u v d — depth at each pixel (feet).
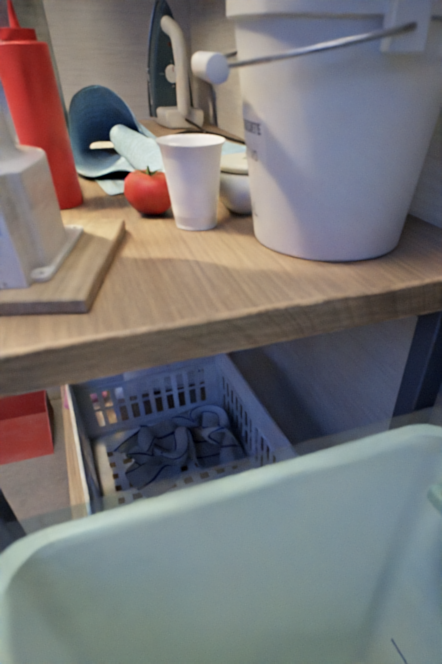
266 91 1.129
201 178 1.459
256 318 1.132
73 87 3.751
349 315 1.243
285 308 1.148
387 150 1.157
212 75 1.074
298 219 1.297
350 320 1.255
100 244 1.343
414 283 1.268
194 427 3.634
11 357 0.953
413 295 1.288
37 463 4.620
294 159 1.190
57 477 4.476
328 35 0.985
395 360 2.160
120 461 3.454
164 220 1.673
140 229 1.587
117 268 1.308
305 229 1.309
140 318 1.071
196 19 3.609
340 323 1.248
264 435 2.988
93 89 2.191
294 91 1.083
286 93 1.096
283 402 3.774
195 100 4.114
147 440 3.312
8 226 1.004
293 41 1.017
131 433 3.704
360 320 1.269
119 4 3.549
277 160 1.221
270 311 1.135
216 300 1.152
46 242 1.139
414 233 1.604
